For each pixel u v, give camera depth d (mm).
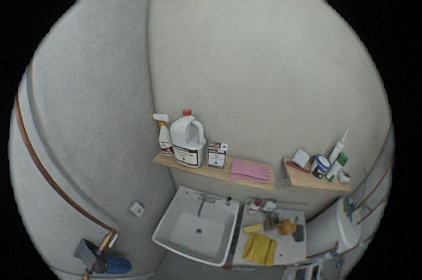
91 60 174
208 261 527
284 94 356
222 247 719
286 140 467
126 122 451
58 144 151
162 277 731
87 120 257
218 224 1027
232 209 868
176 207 1002
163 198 921
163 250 1009
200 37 322
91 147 295
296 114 377
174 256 1032
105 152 365
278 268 681
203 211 988
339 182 295
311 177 379
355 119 174
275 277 569
